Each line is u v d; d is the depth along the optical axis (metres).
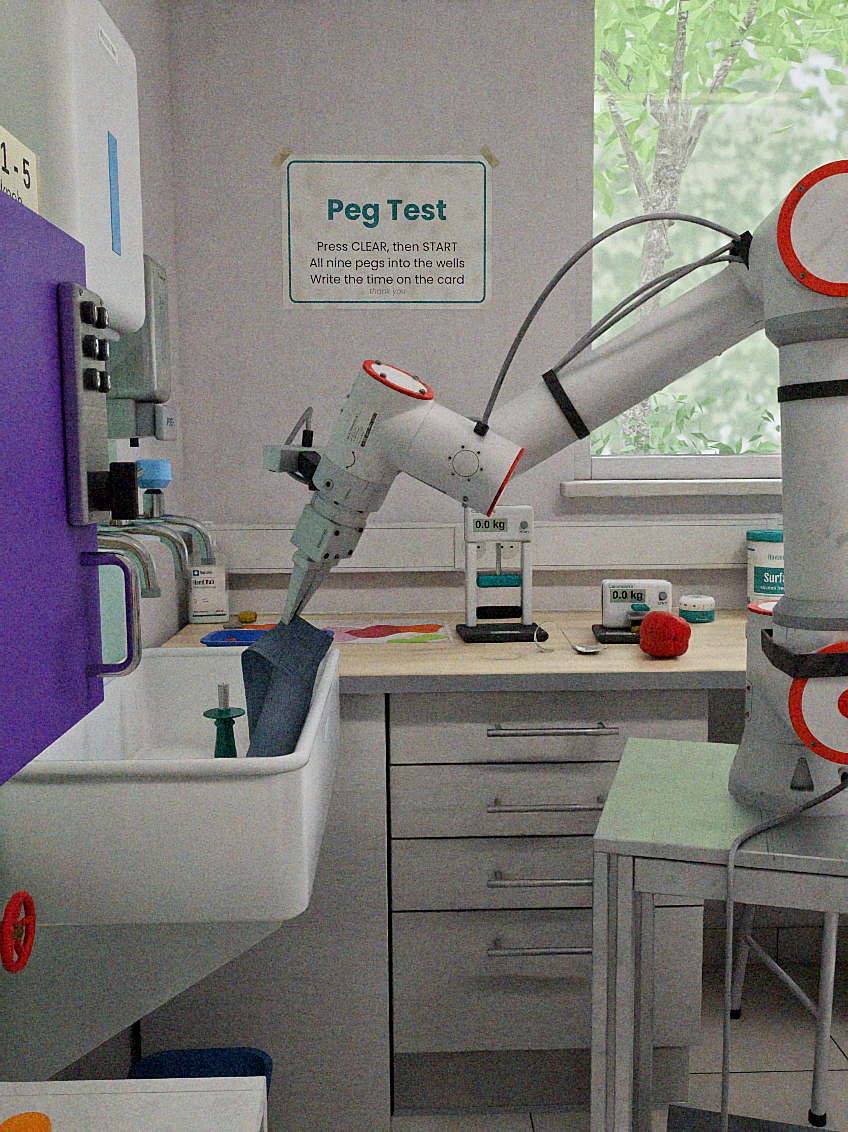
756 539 2.003
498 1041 1.660
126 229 1.132
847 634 0.945
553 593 2.154
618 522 2.099
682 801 1.138
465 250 2.072
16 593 0.600
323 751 1.196
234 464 2.108
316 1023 1.642
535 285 2.084
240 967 1.629
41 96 0.938
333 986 1.636
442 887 1.629
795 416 0.959
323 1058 1.649
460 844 1.623
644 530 2.102
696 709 1.609
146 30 1.831
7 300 0.591
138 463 1.343
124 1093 0.792
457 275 2.077
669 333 1.086
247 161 2.043
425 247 2.069
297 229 2.058
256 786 0.952
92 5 1.014
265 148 2.042
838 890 0.977
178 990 1.033
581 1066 1.738
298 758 0.962
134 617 0.724
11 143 0.661
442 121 2.045
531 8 2.026
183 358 2.082
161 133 1.939
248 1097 0.786
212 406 2.094
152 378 1.350
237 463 2.107
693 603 1.991
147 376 1.346
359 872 1.617
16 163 0.669
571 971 1.650
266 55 2.023
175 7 2.009
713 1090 1.801
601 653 1.695
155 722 1.519
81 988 1.030
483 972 1.647
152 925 1.025
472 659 1.653
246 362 2.086
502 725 1.603
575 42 2.035
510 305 2.087
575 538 2.100
